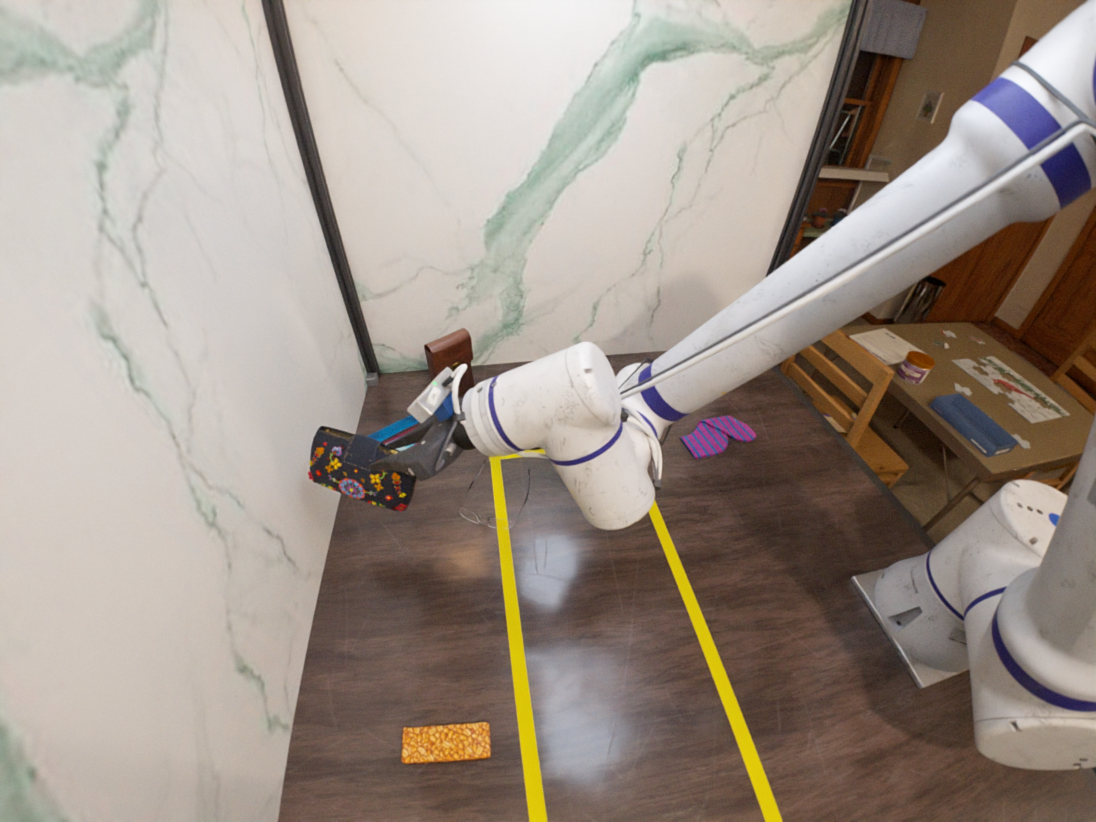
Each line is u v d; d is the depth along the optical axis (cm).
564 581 70.5
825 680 56.7
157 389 37.6
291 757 50.3
